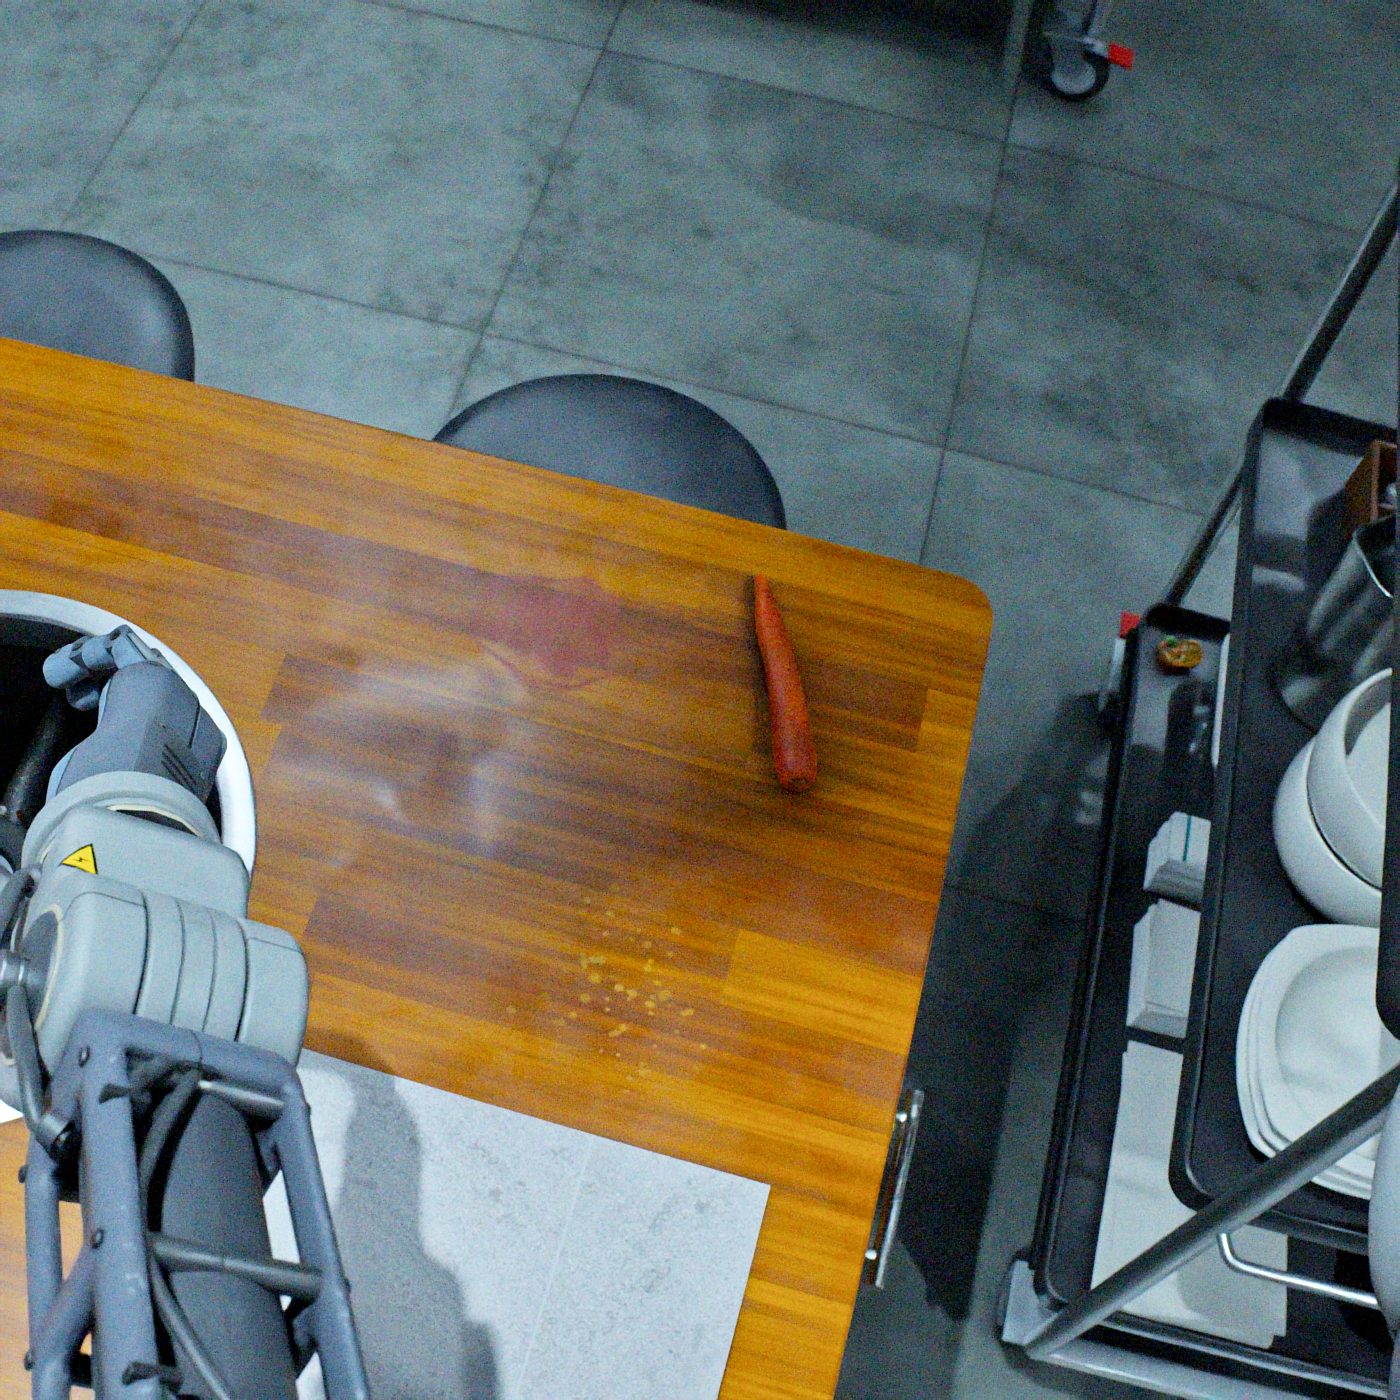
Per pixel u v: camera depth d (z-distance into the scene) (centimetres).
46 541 124.3
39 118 251.3
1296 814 128.1
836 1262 99.5
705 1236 99.8
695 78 258.1
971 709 118.7
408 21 263.6
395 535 125.1
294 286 234.6
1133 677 179.5
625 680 119.3
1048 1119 177.8
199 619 121.2
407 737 116.7
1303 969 122.3
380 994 107.5
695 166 248.2
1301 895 130.5
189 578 122.9
